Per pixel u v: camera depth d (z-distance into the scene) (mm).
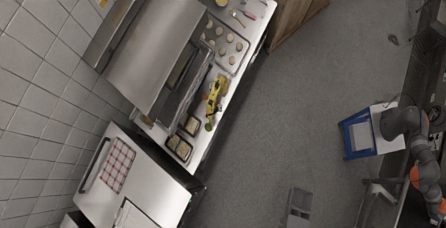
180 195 1383
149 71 1154
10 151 892
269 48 2908
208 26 2031
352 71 2931
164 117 1560
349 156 2564
